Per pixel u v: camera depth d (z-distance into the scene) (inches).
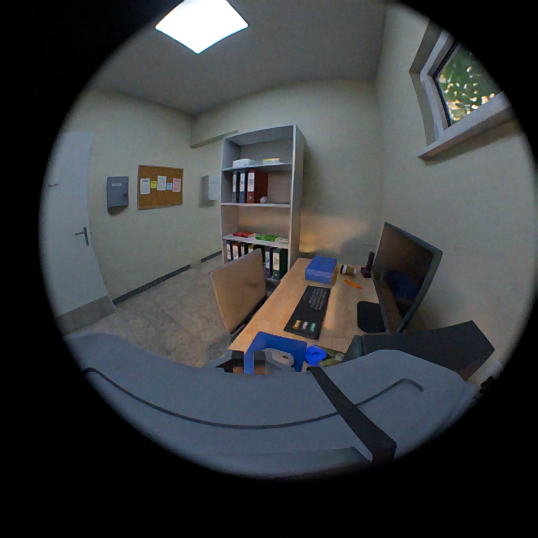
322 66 35.71
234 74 39.18
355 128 46.82
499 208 4.52
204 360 30.09
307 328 19.28
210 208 104.74
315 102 48.63
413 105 17.91
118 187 35.39
